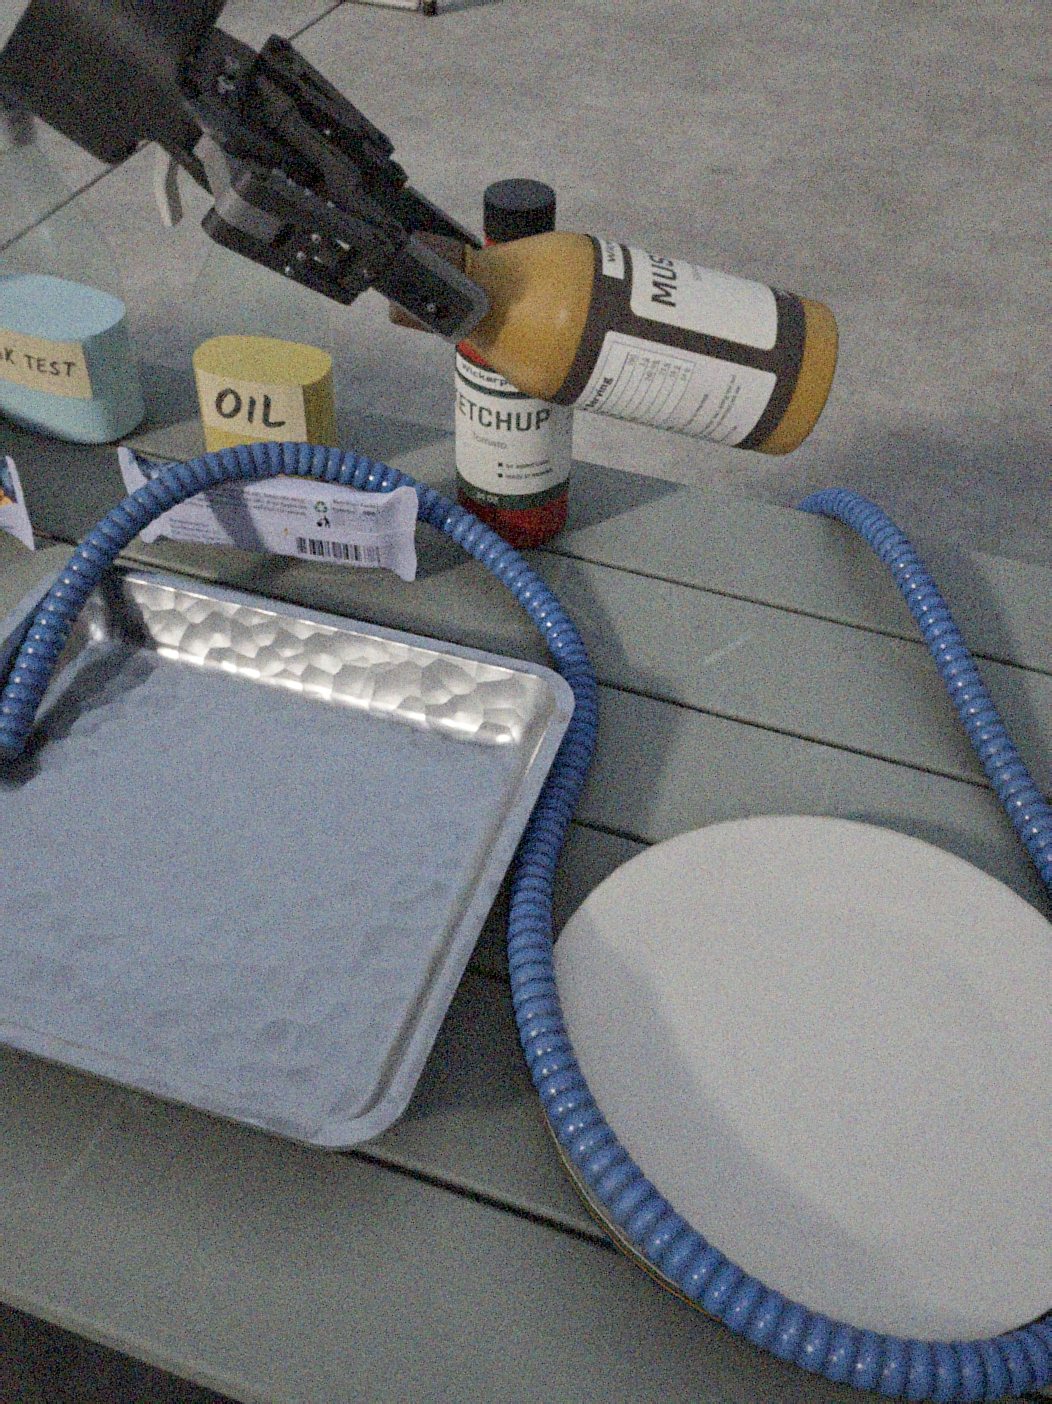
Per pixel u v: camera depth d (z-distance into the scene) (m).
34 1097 0.520
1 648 0.641
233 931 0.574
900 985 0.551
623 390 0.511
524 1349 0.459
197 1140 0.510
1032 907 0.566
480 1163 0.506
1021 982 0.546
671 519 0.787
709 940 0.564
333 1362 0.455
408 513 0.709
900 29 3.155
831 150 2.663
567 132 2.692
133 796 0.625
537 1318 0.467
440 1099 0.524
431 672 0.649
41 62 0.414
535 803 0.581
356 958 0.566
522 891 0.551
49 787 0.628
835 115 2.787
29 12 0.403
